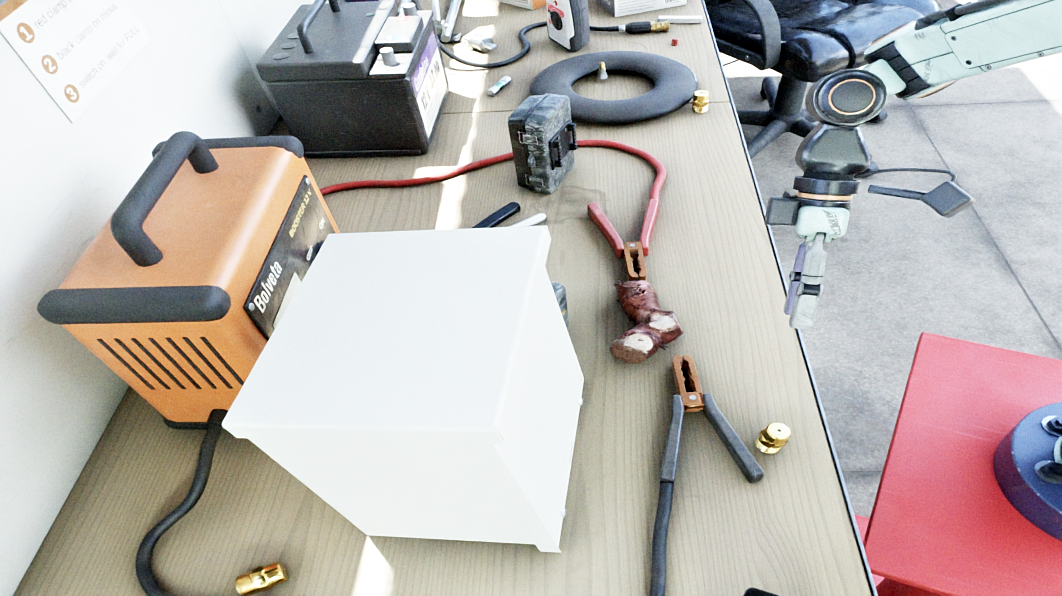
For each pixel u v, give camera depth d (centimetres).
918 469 72.3
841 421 166.9
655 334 74.4
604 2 137.1
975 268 198.9
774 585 58.5
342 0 148.4
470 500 53.9
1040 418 70.6
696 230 90.3
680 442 68.6
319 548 63.4
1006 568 64.7
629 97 114.2
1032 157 232.5
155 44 85.1
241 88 105.1
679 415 68.6
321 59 94.9
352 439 46.1
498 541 61.4
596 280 85.1
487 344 47.9
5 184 63.0
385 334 50.1
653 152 103.0
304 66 94.8
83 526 66.6
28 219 65.3
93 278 57.7
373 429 44.5
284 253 66.5
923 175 229.7
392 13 105.9
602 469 67.1
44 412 66.3
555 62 124.2
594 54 119.5
